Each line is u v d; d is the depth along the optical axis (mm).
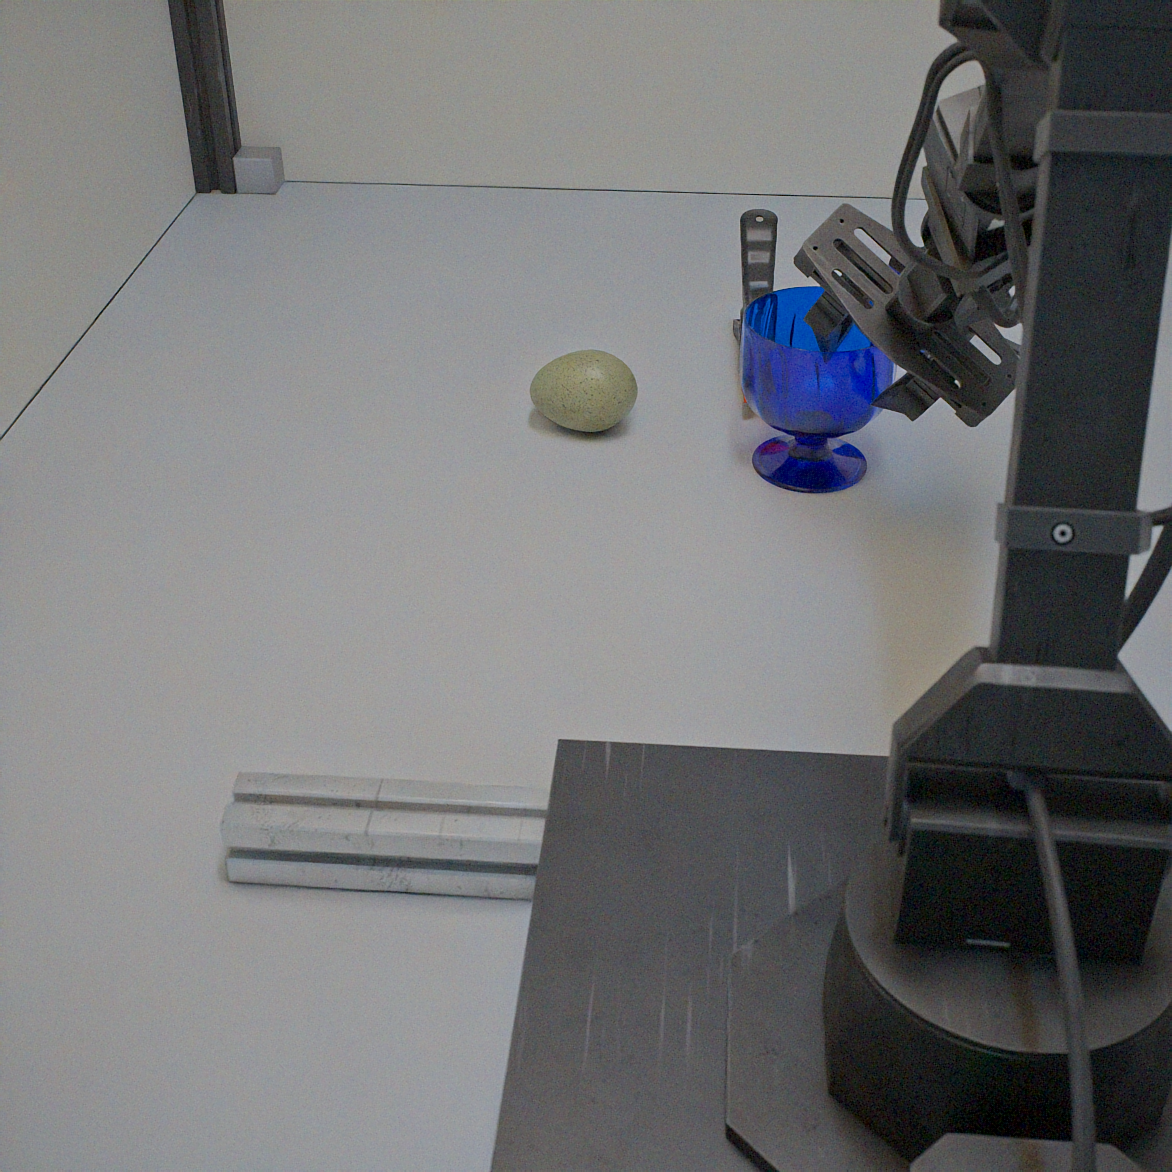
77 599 995
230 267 1420
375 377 1243
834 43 1477
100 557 1034
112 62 1343
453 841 762
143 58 1414
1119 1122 577
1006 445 1152
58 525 1066
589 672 932
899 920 580
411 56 1517
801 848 744
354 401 1210
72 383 1236
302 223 1505
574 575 1015
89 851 810
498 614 980
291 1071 697
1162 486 1105
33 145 1197
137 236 1419
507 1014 723
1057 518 529
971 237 775
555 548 1041
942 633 963
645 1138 614
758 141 1535
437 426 1178
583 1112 624
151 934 763
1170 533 576
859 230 1488
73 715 900
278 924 769
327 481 1113
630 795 775
